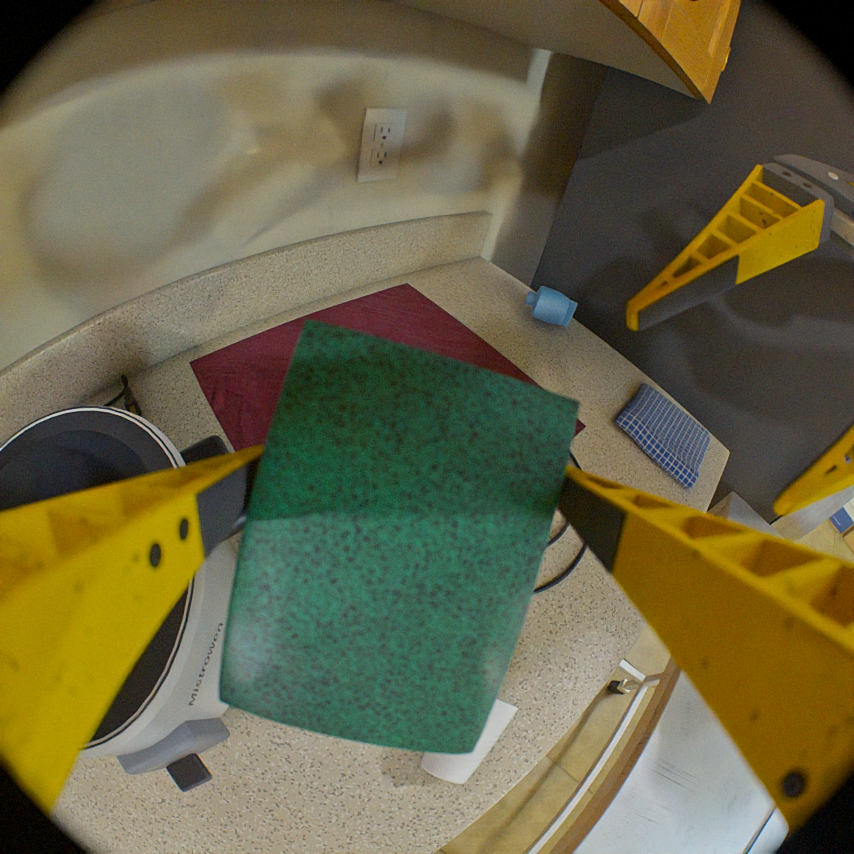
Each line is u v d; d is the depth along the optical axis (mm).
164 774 173
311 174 428
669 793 226
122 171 256
